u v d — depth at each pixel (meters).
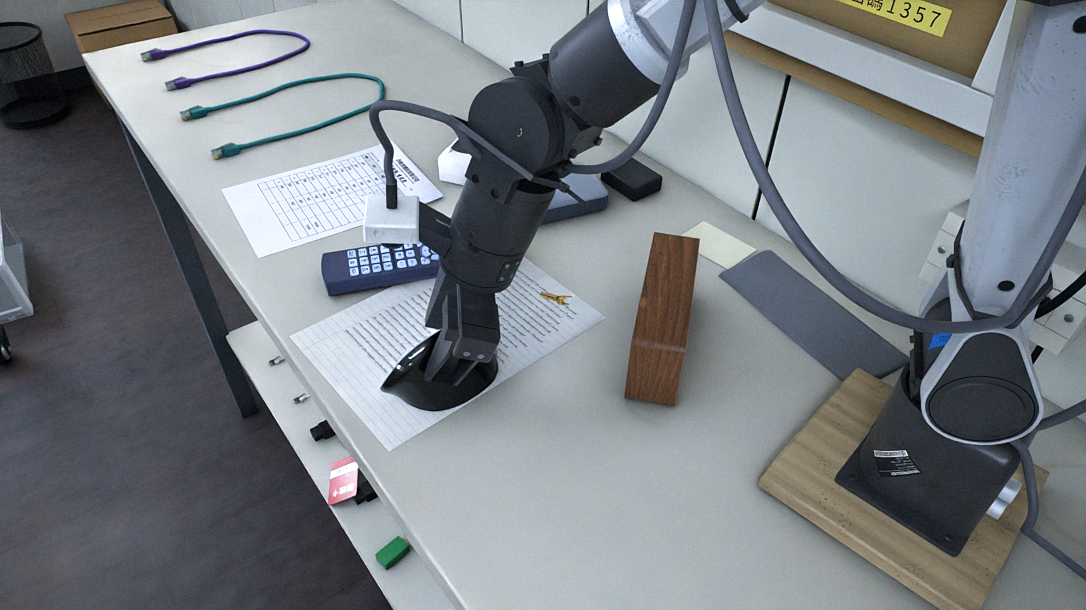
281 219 0.792
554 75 0.408
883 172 0.665
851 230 0.718
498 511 0.529
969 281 0.402
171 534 1.411
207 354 1.770
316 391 0.611
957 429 0.439
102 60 1.084
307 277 0.721
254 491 1.486
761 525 0.525
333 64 1.089
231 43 1.139
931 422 0.444
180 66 1.074
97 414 1.626
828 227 0.739
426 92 1.026
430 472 0.553
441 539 0.511
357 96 1.013
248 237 0.767
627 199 0.835
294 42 1.147
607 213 0.813
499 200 0.452
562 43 0.408
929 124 0.582
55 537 1.401
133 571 1.353
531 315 0.685
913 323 0.314
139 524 1.425
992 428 0.430
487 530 0.517
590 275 0.731
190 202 0.813
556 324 0.677
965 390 0.419
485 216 0.474
